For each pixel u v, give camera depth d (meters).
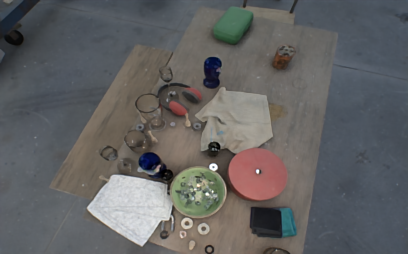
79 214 1.515
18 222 1.498
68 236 1.458
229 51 1.156
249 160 0.816
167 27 2.265
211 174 0.843
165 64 1.485
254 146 0.912
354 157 1.665
